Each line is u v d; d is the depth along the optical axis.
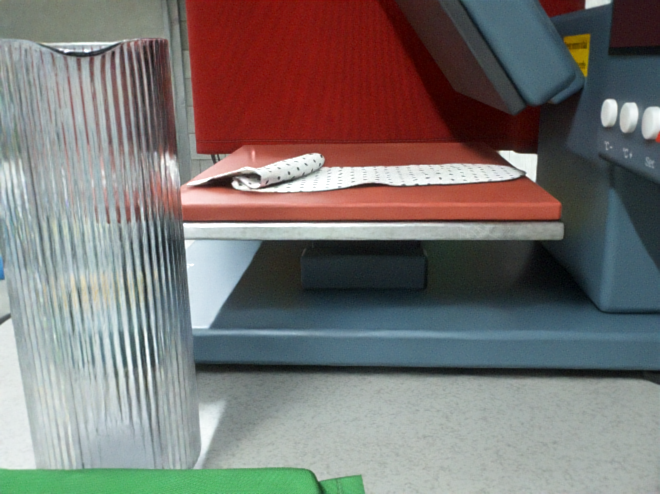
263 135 0.774
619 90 0.382
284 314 0.476
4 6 4.755
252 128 0.772
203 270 0.581
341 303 0.495
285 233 0.417
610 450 0.374
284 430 0.402
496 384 0.452
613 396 0.433
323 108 0.753
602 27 0.455
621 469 0.357
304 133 0.766
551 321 0.454
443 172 0.475
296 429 0.402
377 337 0.445
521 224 0.405
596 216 0.467
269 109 0.765
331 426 0.405
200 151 0.773
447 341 0.442
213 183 0.487
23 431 0.407
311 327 0.453
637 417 0.408
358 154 0.618
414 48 0.726
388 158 0.589
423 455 0.373
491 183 0.464
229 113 0.760
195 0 0.725
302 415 0.418
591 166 0.478
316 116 0.758
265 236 0.418
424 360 0.447
